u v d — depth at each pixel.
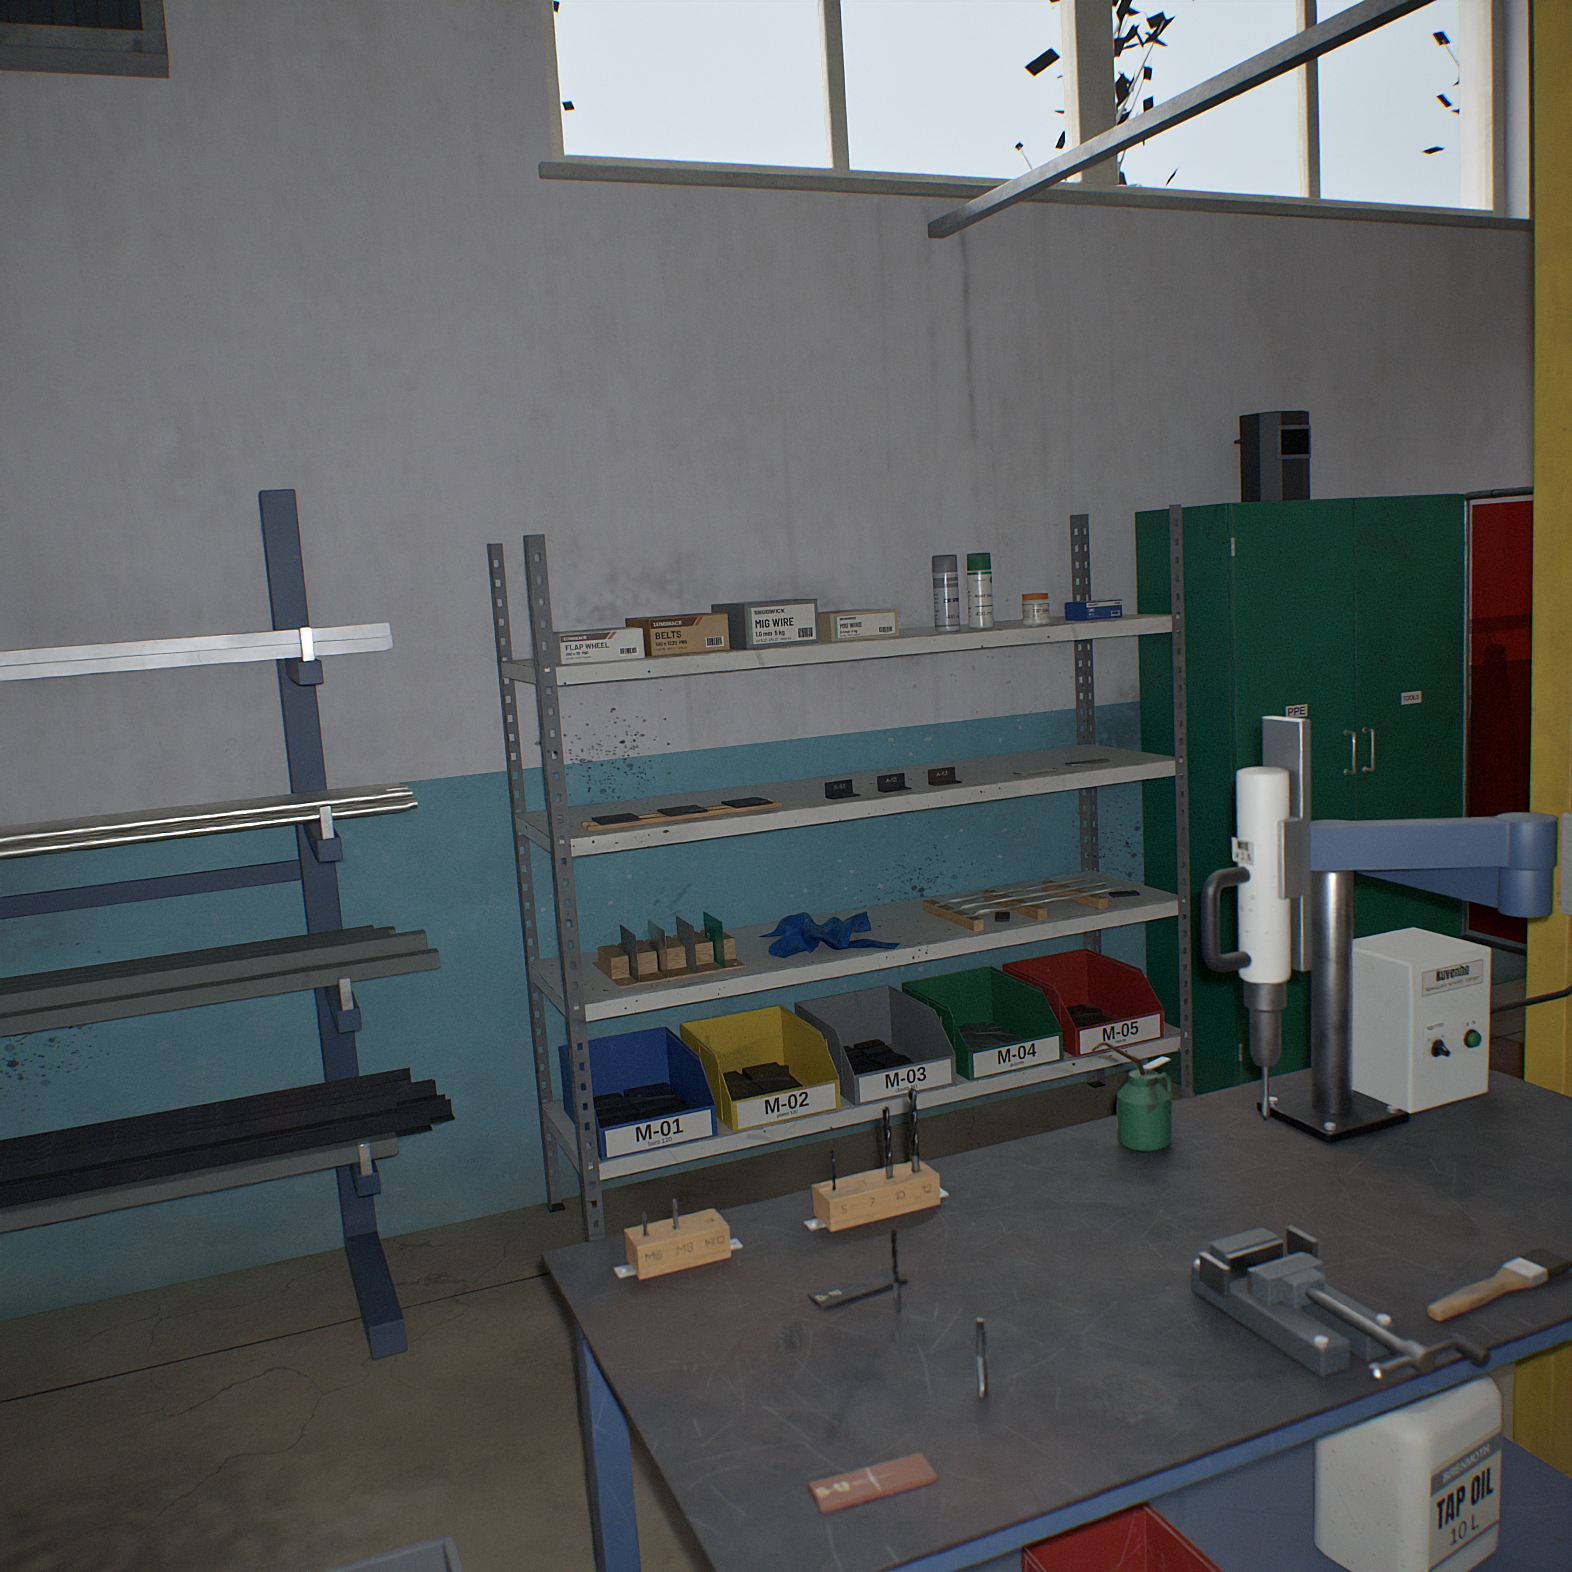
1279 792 1.748
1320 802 4.214
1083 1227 1.875
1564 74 2.149
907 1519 1.317
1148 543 4.330
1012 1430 1.444
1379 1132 2.111
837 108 4.002
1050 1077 3.908
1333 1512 2.065
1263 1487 2.261
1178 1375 1.521
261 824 3.206
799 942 3.693
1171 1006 4.487
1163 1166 2.046
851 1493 1.351
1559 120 2.167
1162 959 4.504
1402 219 4.657
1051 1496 1.336
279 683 3.445
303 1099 3.411
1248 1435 1.409
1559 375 2.224
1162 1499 2.250
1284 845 1.750
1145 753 4.106
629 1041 3.829
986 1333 1.631
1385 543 4.199
